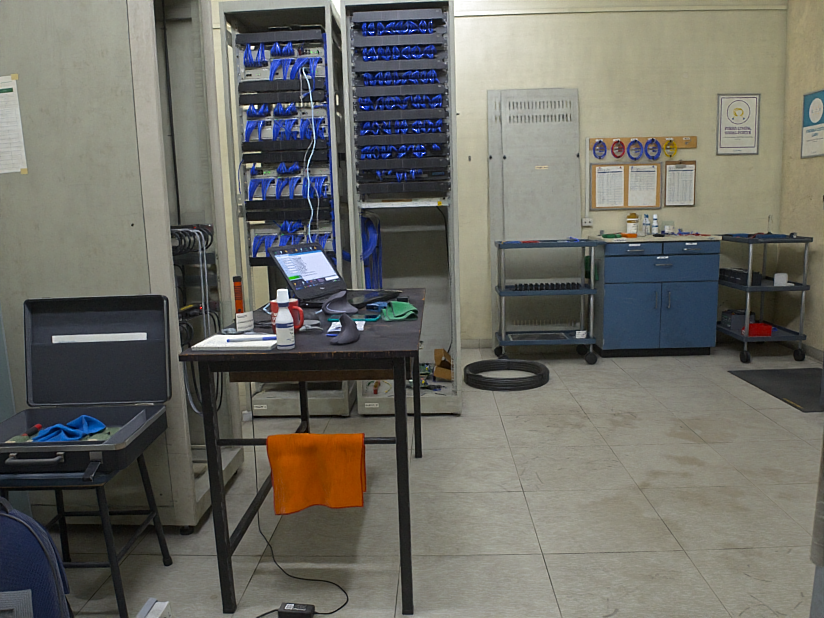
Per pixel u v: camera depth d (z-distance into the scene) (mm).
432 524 2173
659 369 4084
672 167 4586
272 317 1757
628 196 4642
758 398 3409
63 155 1920
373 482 2527
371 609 1710
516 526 2139
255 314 2130
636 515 2180
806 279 4065
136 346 1897
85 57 1868
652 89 4519
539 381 3784
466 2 4468
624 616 1638
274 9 3000
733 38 4436
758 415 3139
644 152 4596
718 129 4538
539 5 4452
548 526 2130
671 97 4523
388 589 1801
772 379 3743
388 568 1909
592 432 3000
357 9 3192
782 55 4441
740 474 2467
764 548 1926
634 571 1842
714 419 3109
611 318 4339
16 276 1991
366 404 3307
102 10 1843
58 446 1540
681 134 4564
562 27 4471
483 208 4709
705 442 2816
